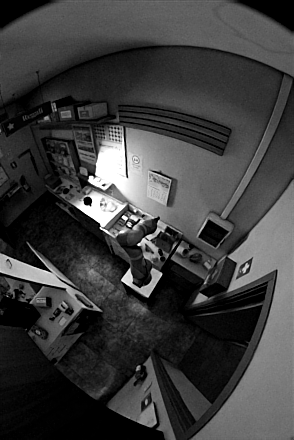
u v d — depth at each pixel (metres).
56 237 3.092
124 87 0.874
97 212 2.334
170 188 1.583
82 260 2.821
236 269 1.158
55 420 0.133
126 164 1.692
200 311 1.637
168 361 1.854
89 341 1.996
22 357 0.336
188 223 1.821
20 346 0.389
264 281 0.616
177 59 0.488
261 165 0.791
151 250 1.999
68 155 2.229
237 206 1.200
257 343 0.379
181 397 0.626
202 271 1.886
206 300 1.419
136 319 2.266
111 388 1.525
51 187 2.839
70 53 0.365
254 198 1.022
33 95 1.329
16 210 3.189
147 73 0.682
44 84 1.064
